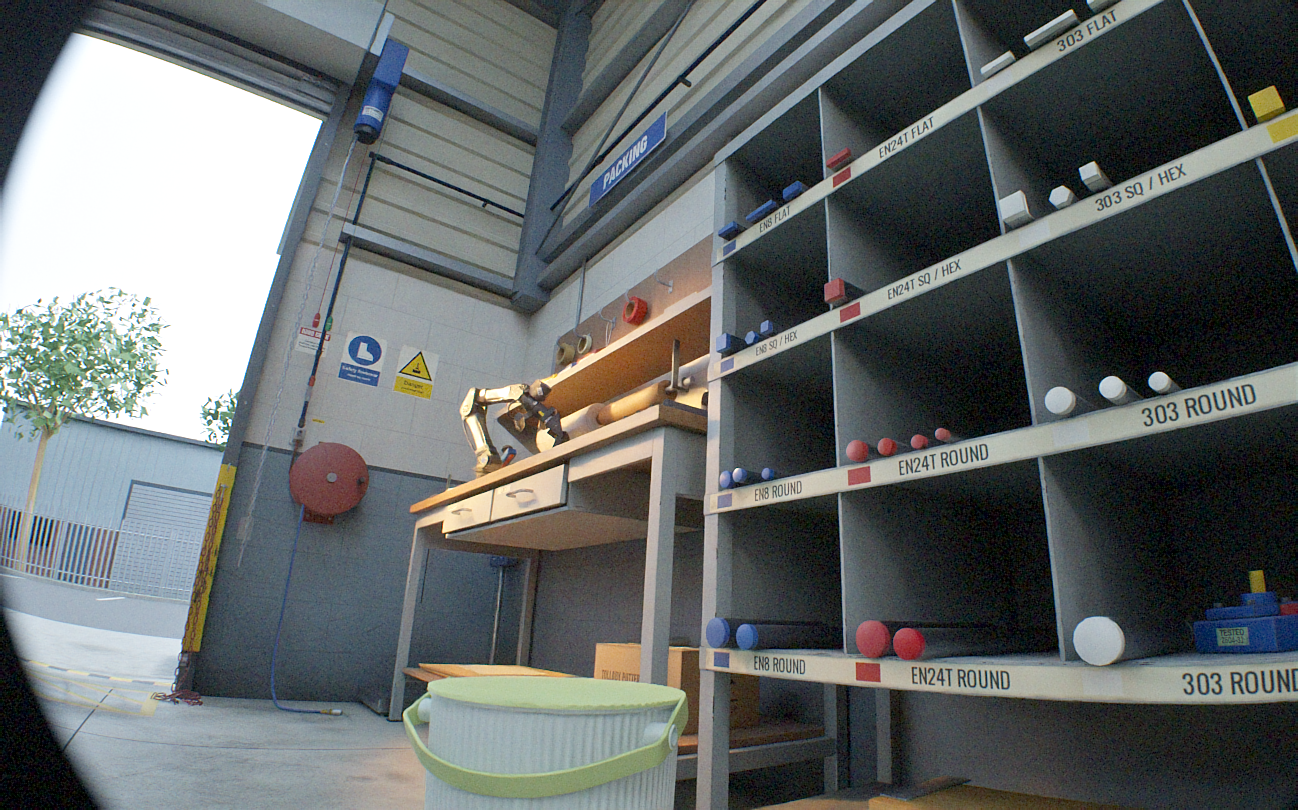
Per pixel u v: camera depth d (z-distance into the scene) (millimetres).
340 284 3237
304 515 2865
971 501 1181
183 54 2809
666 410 1338
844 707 1481
